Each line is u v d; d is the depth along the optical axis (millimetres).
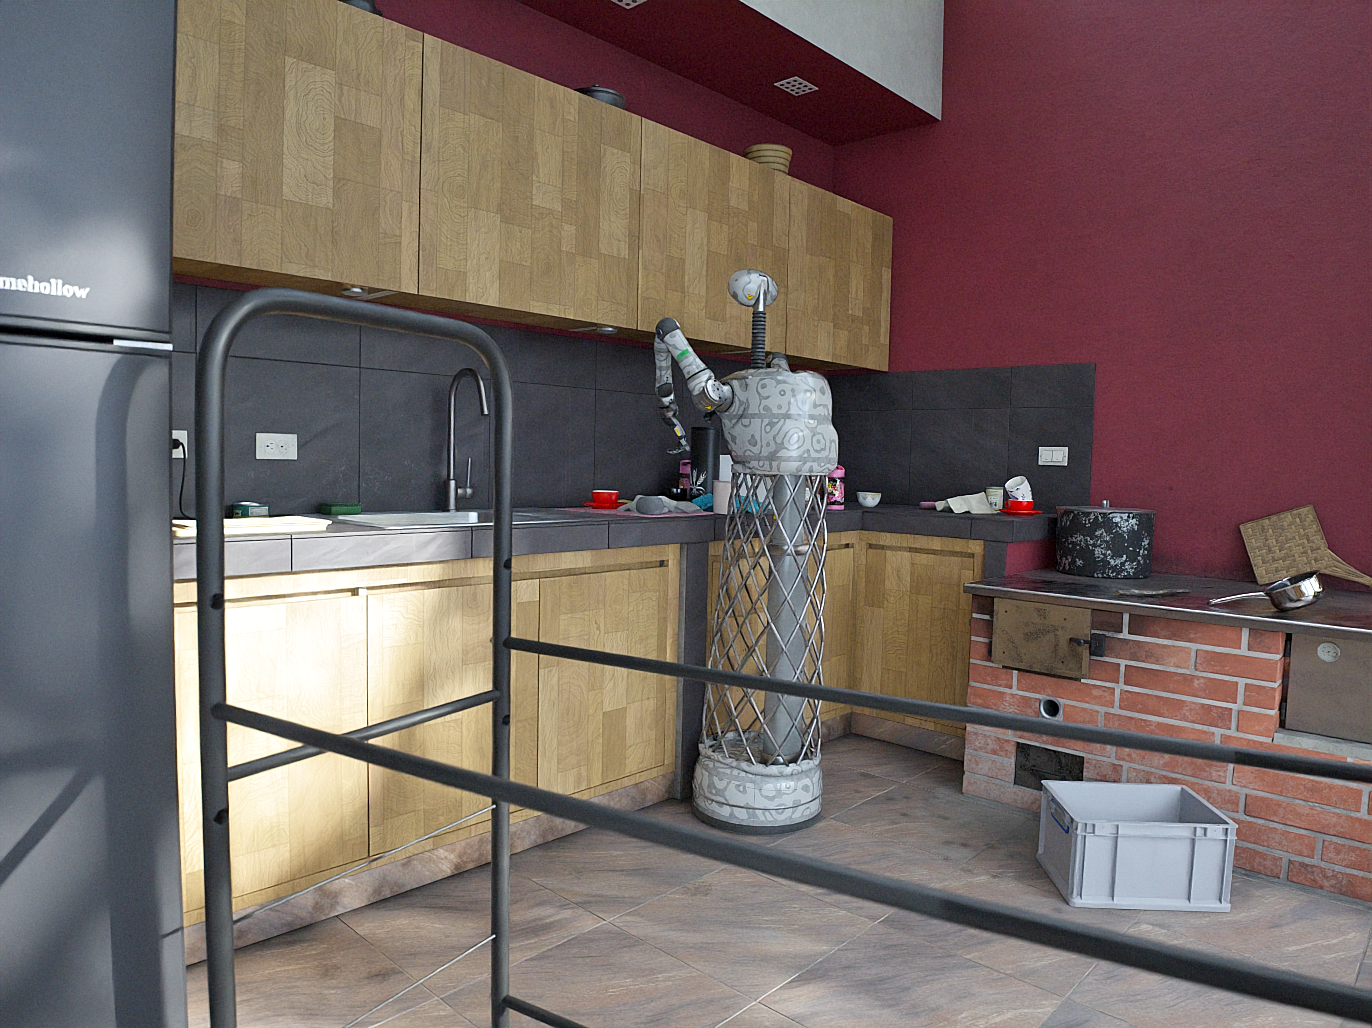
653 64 3420
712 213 3210
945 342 3935
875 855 2505
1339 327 2944
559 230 2725
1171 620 2518
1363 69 2861
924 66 3787
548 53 3064
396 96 2314
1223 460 3202
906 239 4048
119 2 973
